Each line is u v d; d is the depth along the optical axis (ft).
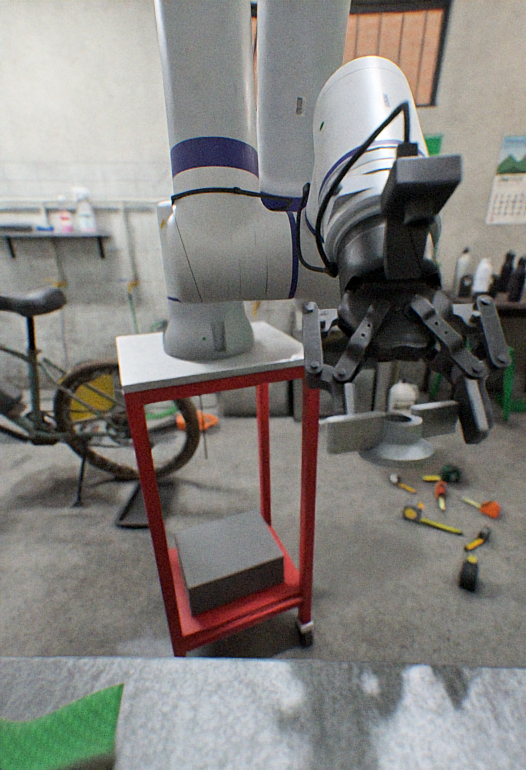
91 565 4.604
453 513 5.383
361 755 0.683
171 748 0.695
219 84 1.220
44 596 4.228
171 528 5.118
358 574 4.454
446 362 0.875
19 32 6.830
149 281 8.449
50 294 4.535
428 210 0.691
